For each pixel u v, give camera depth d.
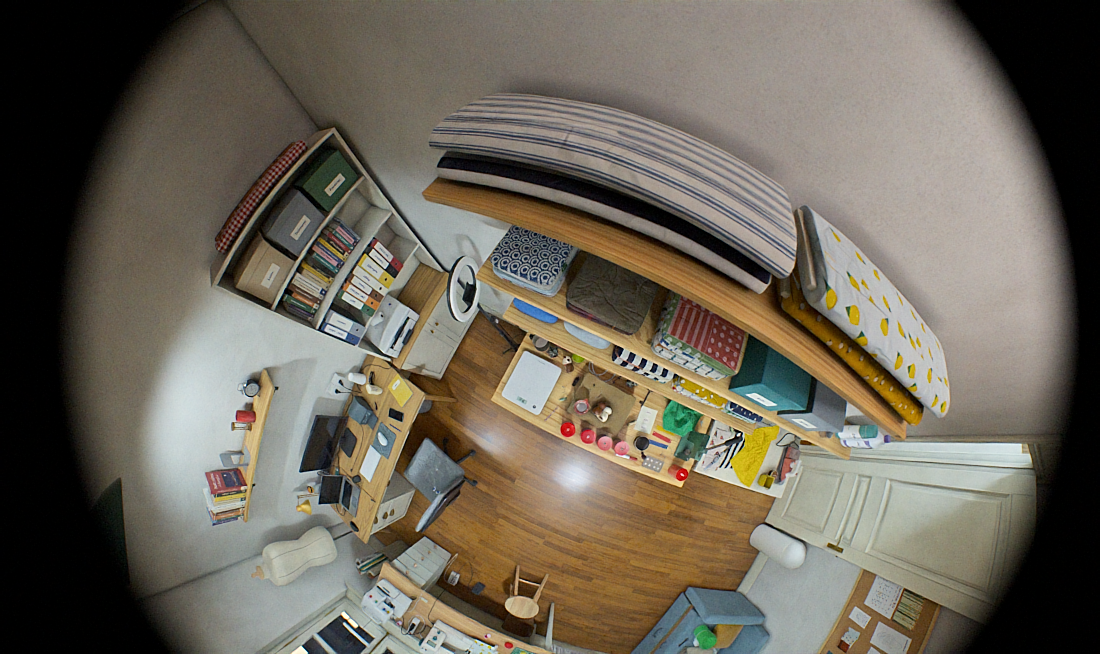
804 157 0.208
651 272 0.311
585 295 0.594
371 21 0.163
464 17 0.185
